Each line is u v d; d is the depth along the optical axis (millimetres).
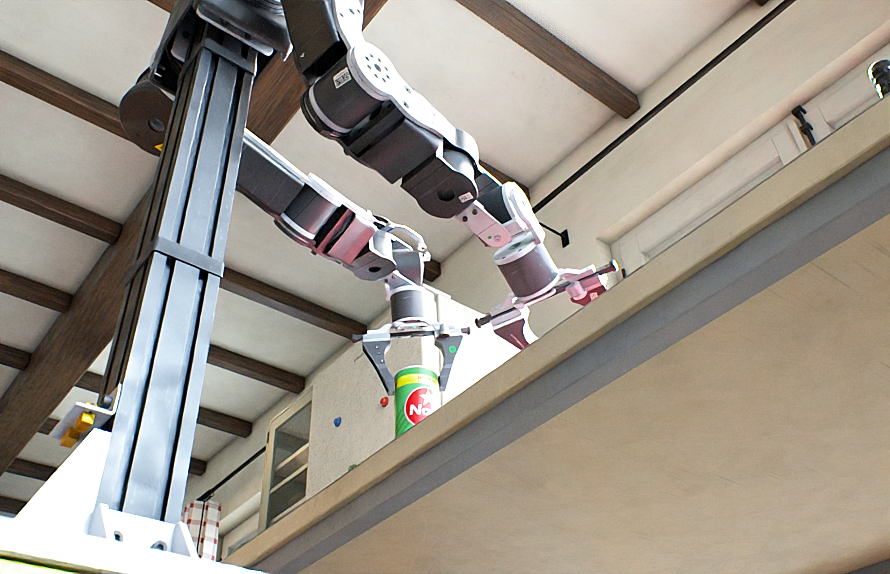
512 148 3113
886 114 613
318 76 829
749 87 2516
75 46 2693
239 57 898
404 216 3377
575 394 814
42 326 3854
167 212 721
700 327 733
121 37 2674
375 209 3339
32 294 3560
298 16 812
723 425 940
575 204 2995
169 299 675
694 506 1112
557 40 2724
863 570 1320
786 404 908
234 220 3356
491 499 1070
